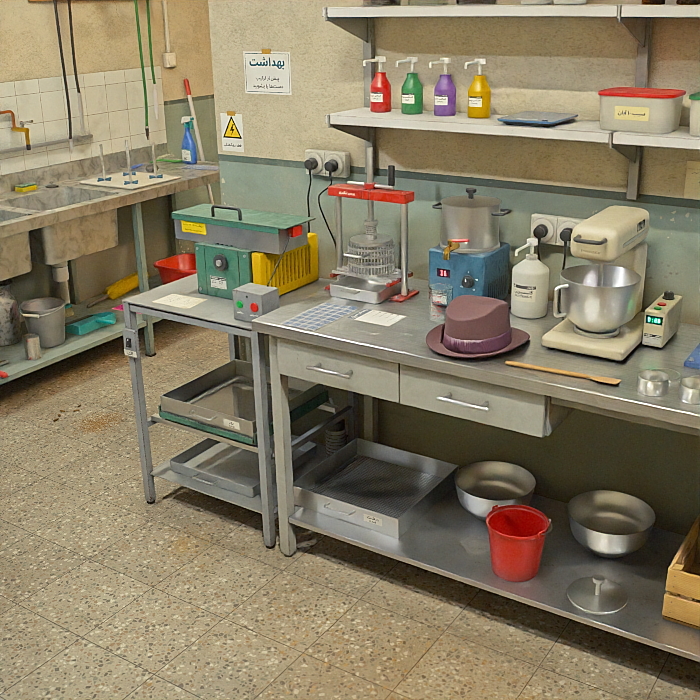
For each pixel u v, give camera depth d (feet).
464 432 10.734
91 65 16.236
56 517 11.027
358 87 10.090
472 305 8.314
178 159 18.009
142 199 15.066
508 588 8.678
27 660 8.593
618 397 7.244
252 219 10.082
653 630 8.040
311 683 8.263
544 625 8.964
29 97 15.252
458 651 8.634
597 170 8.906
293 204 11.086
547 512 9.946
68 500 11.404
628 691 8.066
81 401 14.252
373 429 11.189
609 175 8.856
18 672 8.435
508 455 10.495
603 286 8.486
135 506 11.247
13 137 15.137
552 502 10.140
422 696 8.078
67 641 8.853
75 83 15.993
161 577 9.841
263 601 9.420
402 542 9.458
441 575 9.791
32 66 15.208
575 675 8.282
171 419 10.763
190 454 11.461
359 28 9.587
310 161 10.458
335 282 9.910
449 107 9.096
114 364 15.690
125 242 17.708
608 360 7.979
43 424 13.491
